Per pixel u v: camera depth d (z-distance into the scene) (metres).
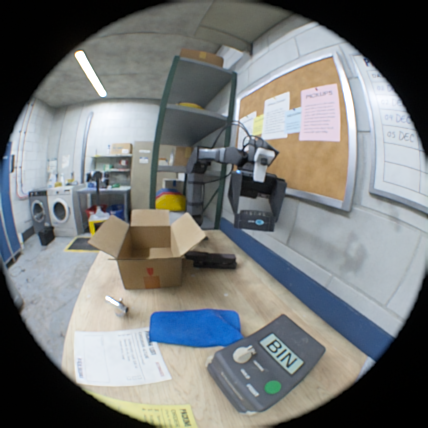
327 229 0.322
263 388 0.076
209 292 0.398
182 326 0.263
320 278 0.325
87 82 0.994
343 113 0.208
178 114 0.717
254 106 0.562
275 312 0.323
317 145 0.318
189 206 0.656
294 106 0.359
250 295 0.396
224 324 0.272
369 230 0.202
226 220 0.852
